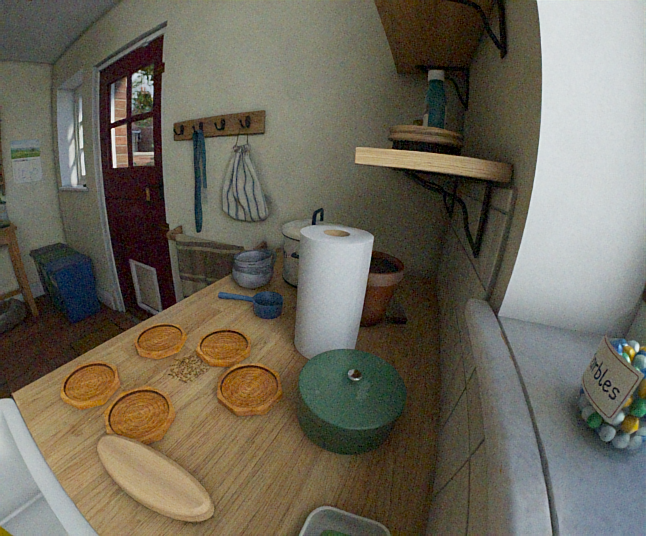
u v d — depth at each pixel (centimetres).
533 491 7.4
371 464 26.7
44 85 177.8
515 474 8.7
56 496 18.0
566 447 8.9
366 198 85.7
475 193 41.8
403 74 68.0
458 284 45.1
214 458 27.3
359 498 22.5
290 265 73.1
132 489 18.5
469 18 31.7
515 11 18.7
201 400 36.2
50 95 186.8
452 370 34.1
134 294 195.4
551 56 14.7
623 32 9.0
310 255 40.9
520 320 23.0
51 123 197.2
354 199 87.8
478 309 25.8
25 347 145.0
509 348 19.4
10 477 24.8
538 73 16.6
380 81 71.9
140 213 156.7
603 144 14.4
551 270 20.4
